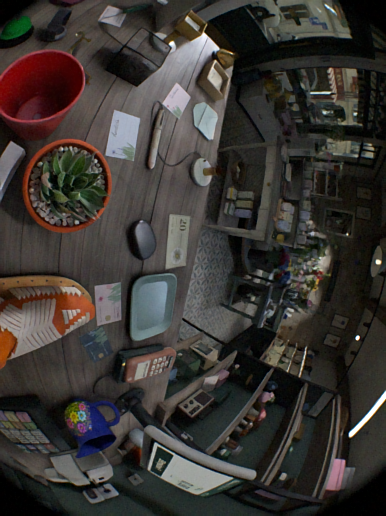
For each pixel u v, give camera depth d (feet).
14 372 0.486
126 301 1.069
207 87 1.077
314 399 2.585
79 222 0.573
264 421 2.660
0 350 0.250
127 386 1.190
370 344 5.750
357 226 9.966
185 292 1.511
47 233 0.642
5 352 0.271
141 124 0.855
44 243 0.639
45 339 0.487
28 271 0.591
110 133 0.741
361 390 4.050
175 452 0.533
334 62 2.358
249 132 7.618
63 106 0.459
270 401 3.056
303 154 8.618
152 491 0.797
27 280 0.551
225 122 5.990
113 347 1.040
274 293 7.020
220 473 0.396
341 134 5.258
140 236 0.991
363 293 9.208
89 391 0.904
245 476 0.343
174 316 1.468
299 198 4.813
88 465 0.564
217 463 0.455
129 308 1.096
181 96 0.985
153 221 1.107
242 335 12.469
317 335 11.473
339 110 4.047
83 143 0.463
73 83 0.355
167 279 1.282
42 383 0.626
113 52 0.513
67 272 0.753
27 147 0.456
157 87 0.829
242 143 7.264
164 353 1.293
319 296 11.936
